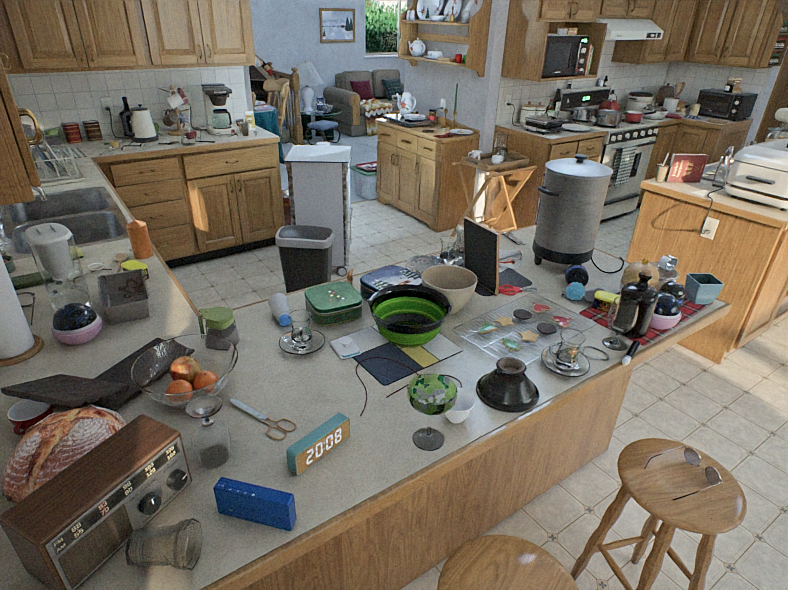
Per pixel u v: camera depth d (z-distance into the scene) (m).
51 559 0.807
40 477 0.988
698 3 4.906
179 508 1.019
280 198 4.154
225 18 3.625
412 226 4.827
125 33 3.334
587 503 2.152
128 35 3.350
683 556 1.952
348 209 3.876
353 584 1.615
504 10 4.044
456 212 4.737
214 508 1.021
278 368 1.418
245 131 3.859
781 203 2.628
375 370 1.416
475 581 1.200
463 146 4.447
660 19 4.685
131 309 1.589
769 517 2.114
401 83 8.844
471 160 4.130
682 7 4.801
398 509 1.580
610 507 1.637
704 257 2.934
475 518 1.916
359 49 8.409
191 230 3.847
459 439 1.201
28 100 3.439
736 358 3.092
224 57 3.726
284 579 1.397
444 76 4.678
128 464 0.922
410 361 1.456
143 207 3.565
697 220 2.912
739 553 1.969
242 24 3.704
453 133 4.292
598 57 4.289
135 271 1.765
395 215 5.071
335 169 3.498
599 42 4.248
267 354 1.473
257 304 1.716
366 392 1.334
